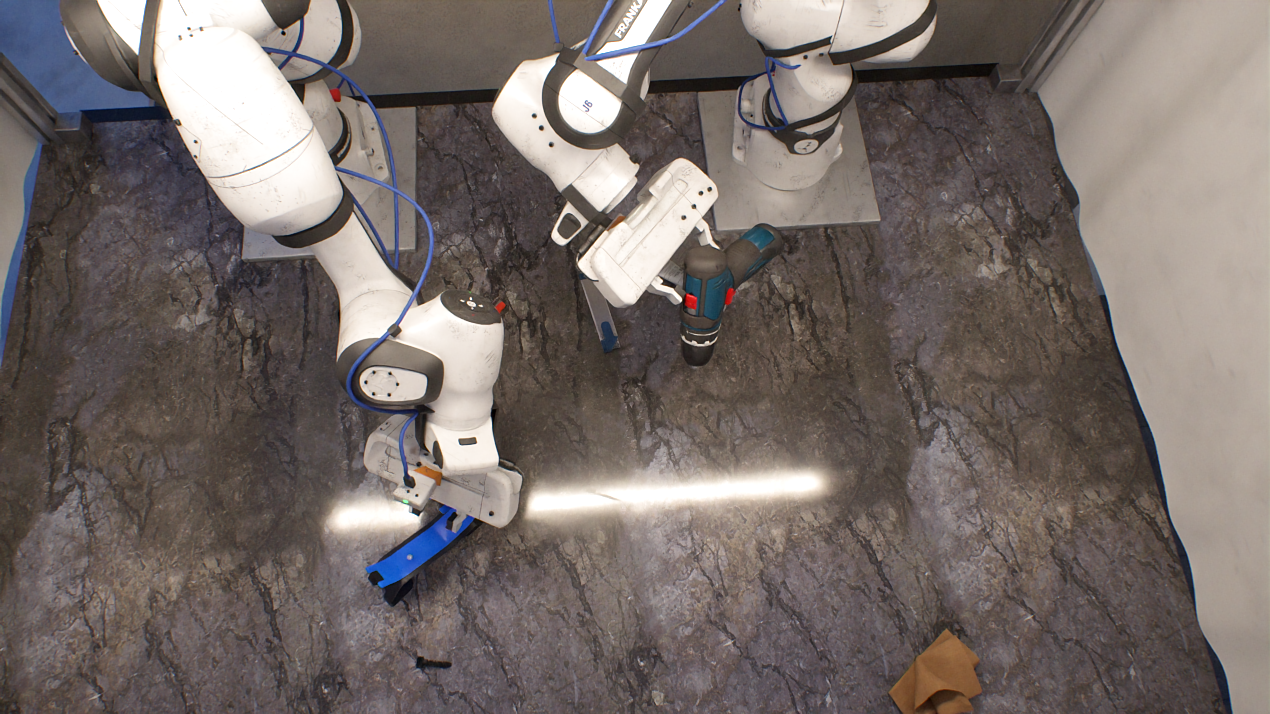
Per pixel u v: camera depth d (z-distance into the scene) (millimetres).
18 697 1161
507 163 1479
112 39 764
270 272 1395
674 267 1397
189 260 1399
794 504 1279
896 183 1483
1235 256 1125
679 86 1548
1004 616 1229
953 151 1509
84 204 1431
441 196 1452
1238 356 1142
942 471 1303
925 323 1390
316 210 836
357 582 1225
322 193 830
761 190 1454
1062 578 1250
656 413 1325
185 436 1295
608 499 1276
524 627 1208
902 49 1141
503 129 999
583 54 855
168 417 1304
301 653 1189
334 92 1343
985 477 1301
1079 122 1442
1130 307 1348
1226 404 1174
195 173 1457
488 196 1455
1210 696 1197
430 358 940
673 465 1296
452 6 1802
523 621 1211
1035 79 1531
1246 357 1129
